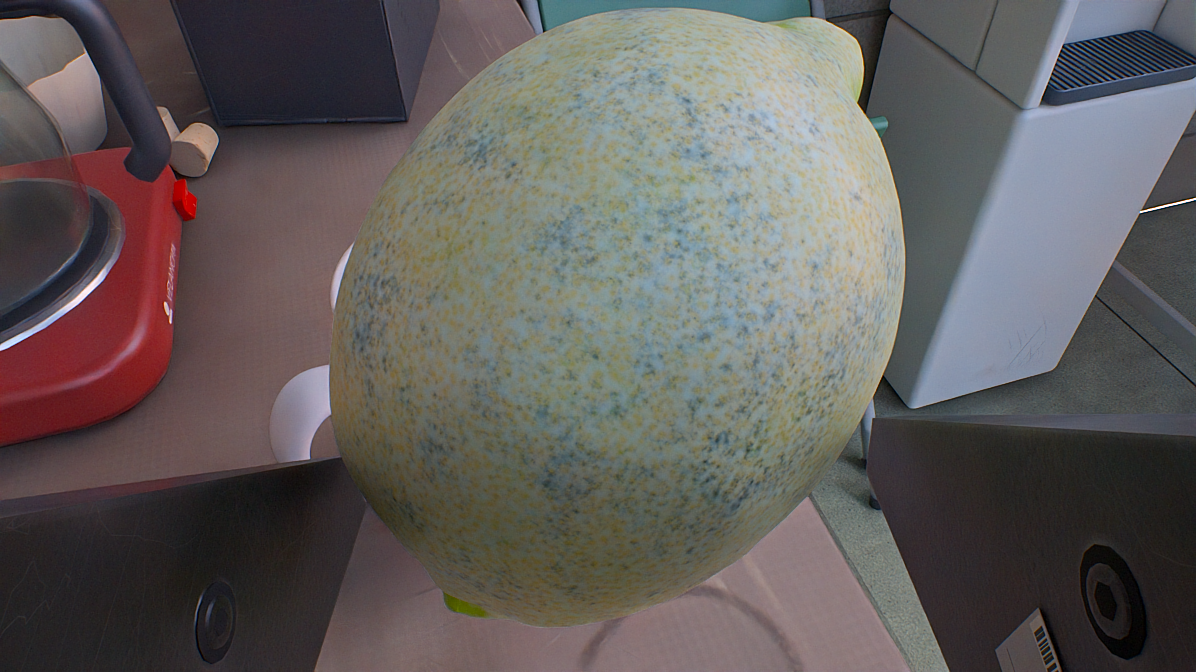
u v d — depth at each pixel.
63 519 0.063
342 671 0.281
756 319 0.090
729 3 1.168
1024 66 1.047
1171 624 0.056
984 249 1.234
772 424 0.095
